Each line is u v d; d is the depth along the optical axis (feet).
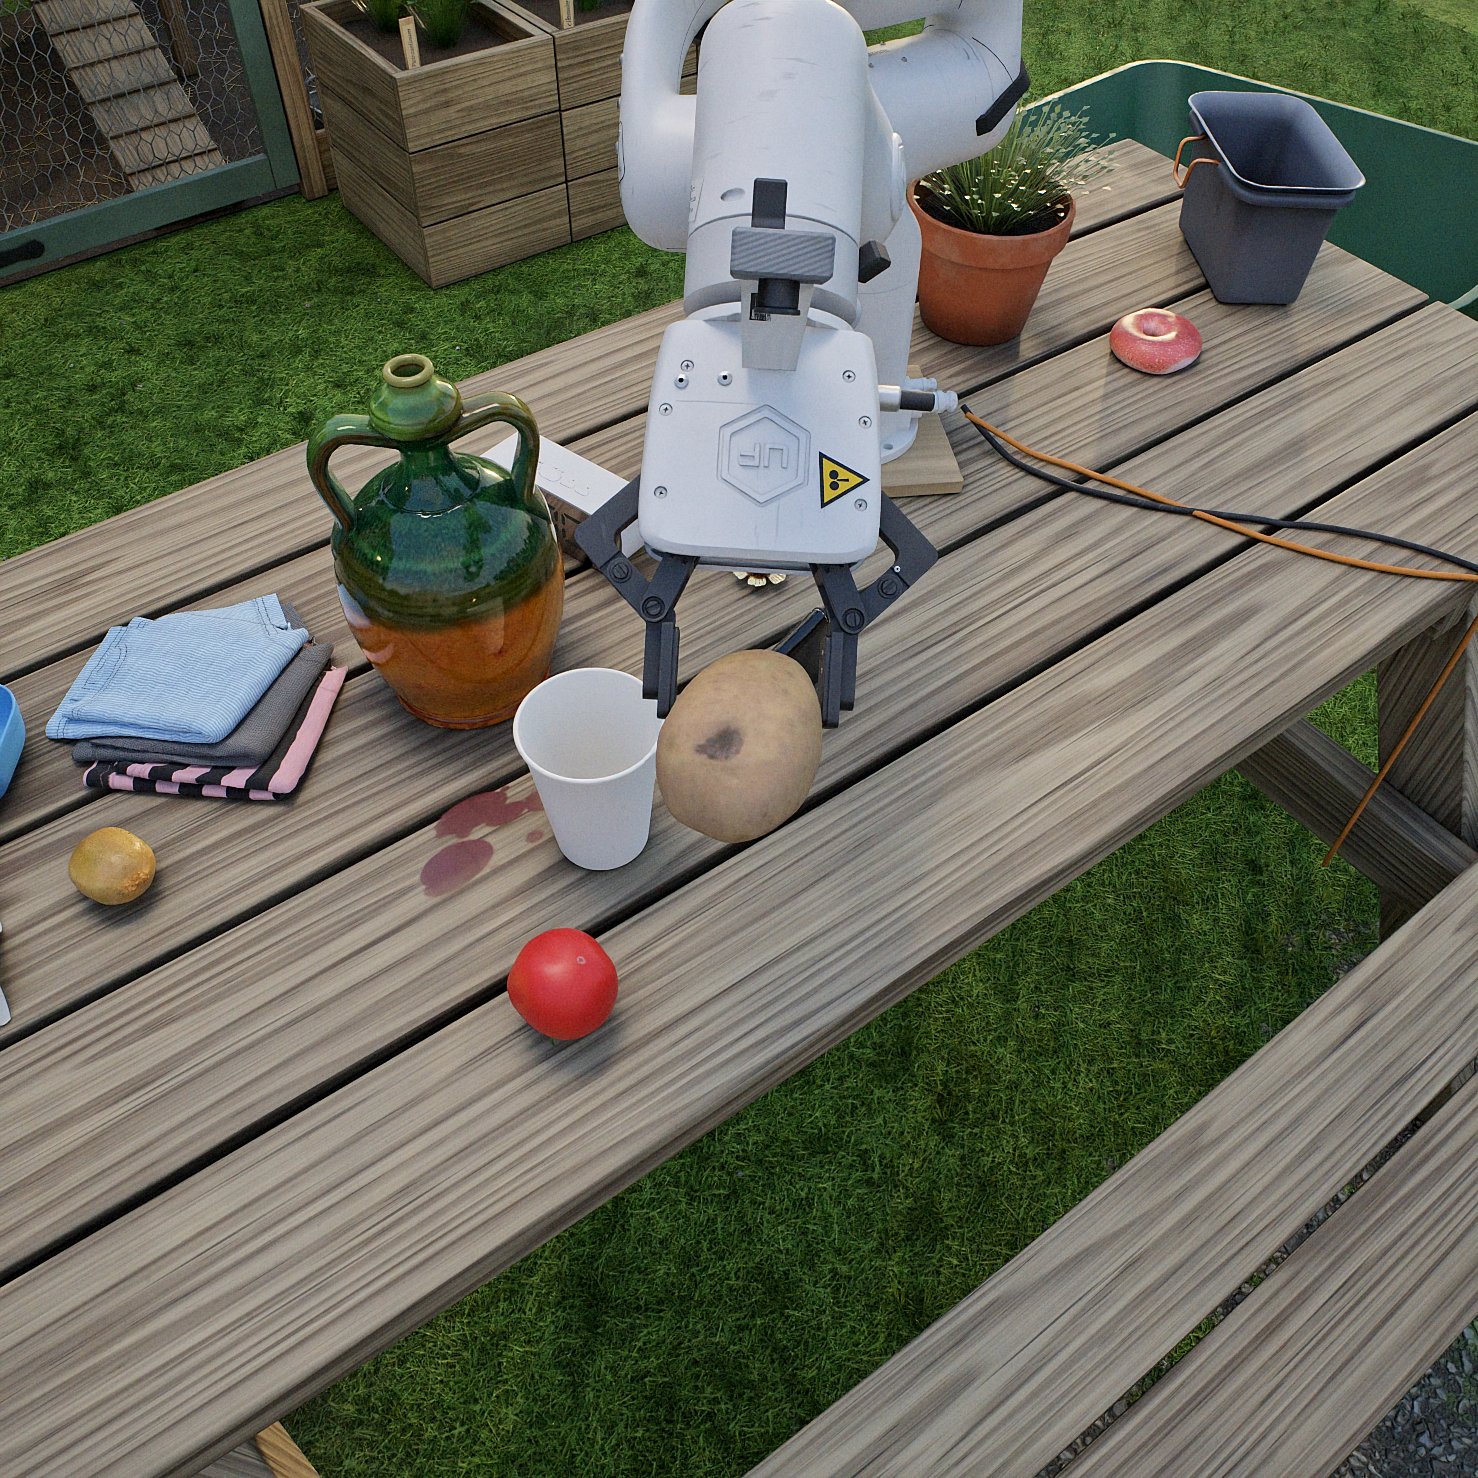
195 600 3.214
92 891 2.501
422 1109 2.322
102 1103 2.314
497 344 8.267
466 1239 2.170
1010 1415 2.878
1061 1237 3.148
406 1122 2.305
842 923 2.595
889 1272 4.510
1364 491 3.532
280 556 3.293
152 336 8.318
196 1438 1.953
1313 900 5.558
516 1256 2.239
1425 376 3.917
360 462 3.540
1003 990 5.256
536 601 2.672
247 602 3.159
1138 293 4.190
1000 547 3.347
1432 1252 3.120
